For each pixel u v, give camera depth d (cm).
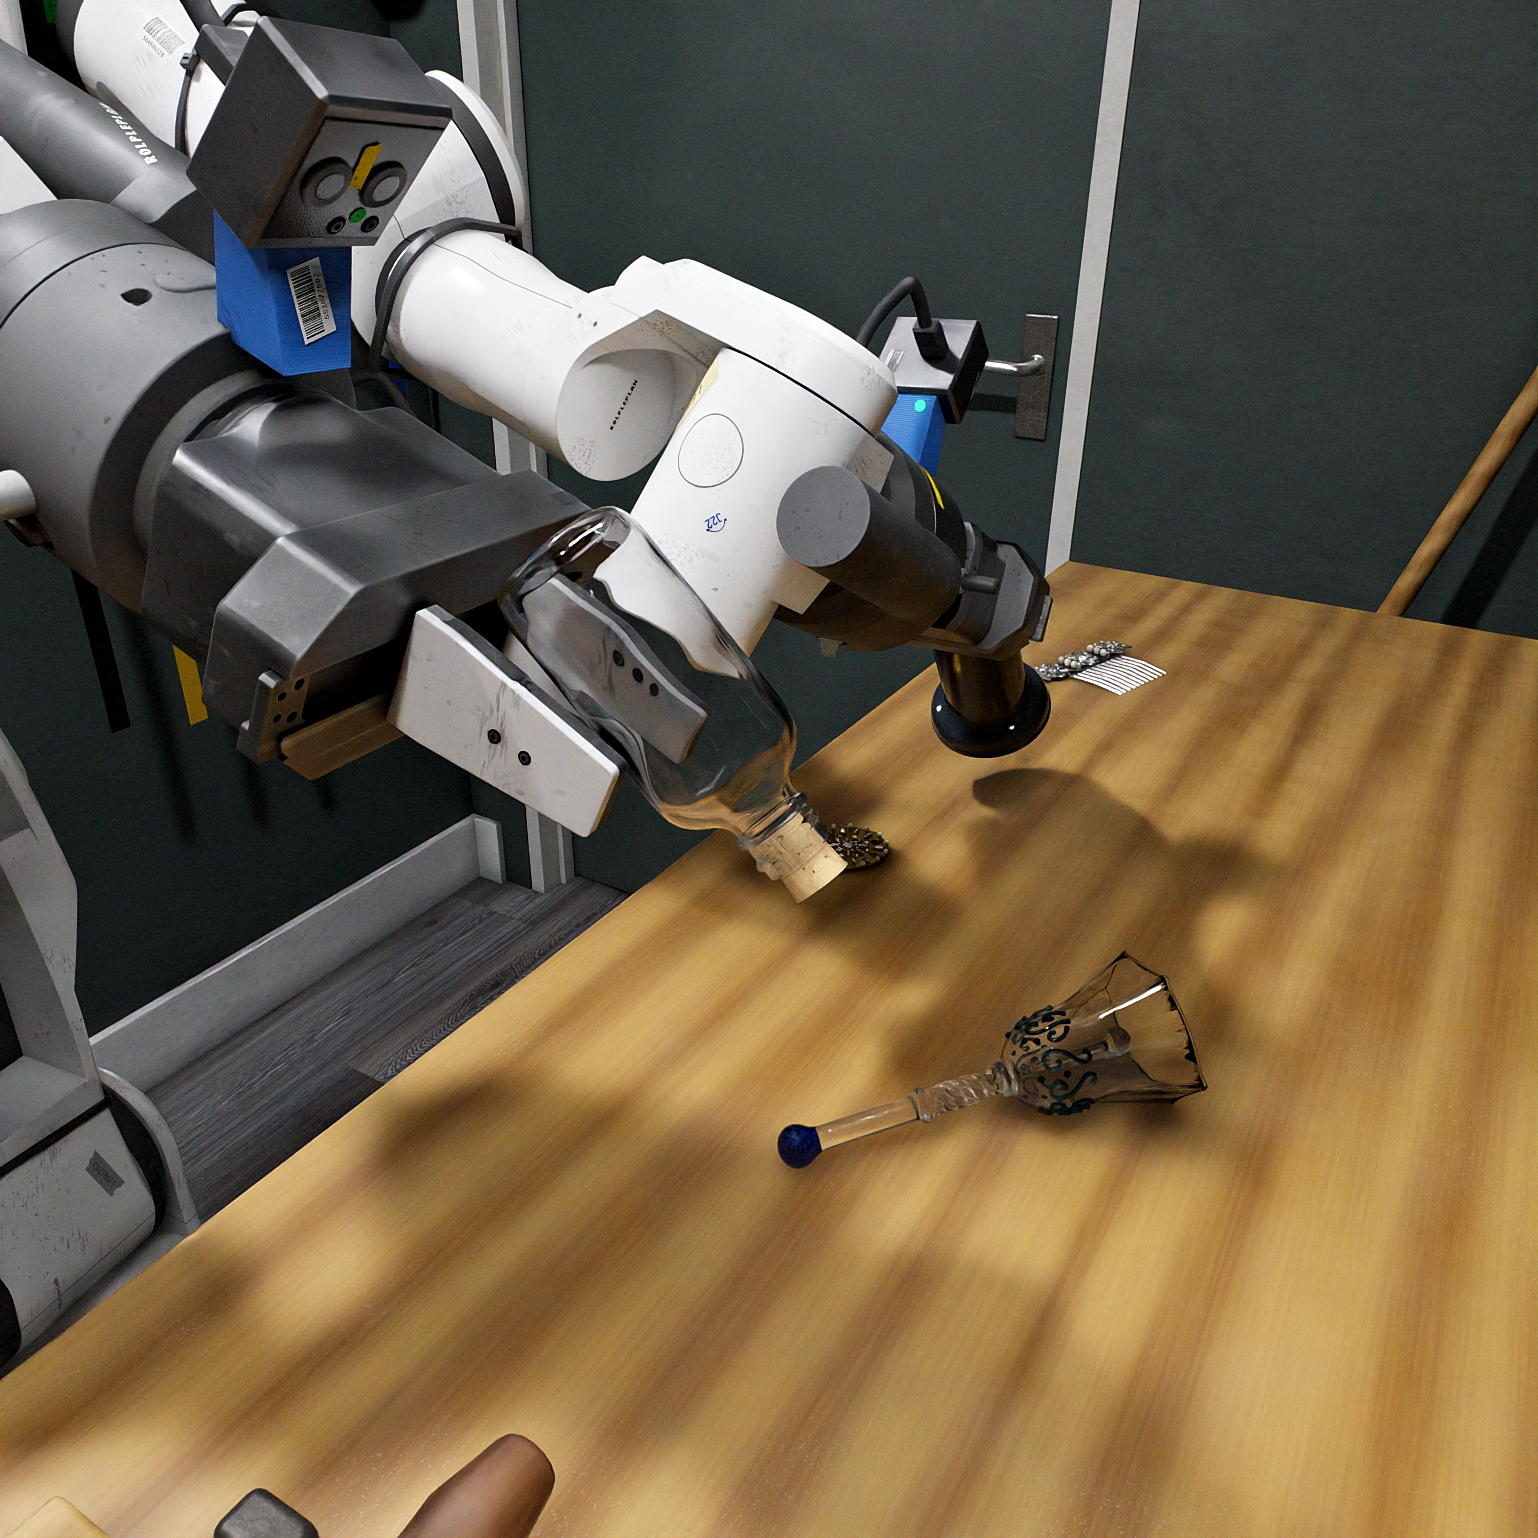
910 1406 39.9
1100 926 64.8
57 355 29.1
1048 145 146.3
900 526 42.8
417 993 205.8
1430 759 83.4
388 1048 193.2
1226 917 65.7
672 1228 46.3
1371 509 136.5
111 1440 38.4
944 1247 45.7
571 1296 43.5
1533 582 131.3
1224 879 69.2
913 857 70.8
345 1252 45.1
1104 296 142.1
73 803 164.1
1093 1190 48.3
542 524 31.8
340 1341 41.7
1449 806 77.4
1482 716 89.9
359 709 29.2
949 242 156.5
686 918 64.9
